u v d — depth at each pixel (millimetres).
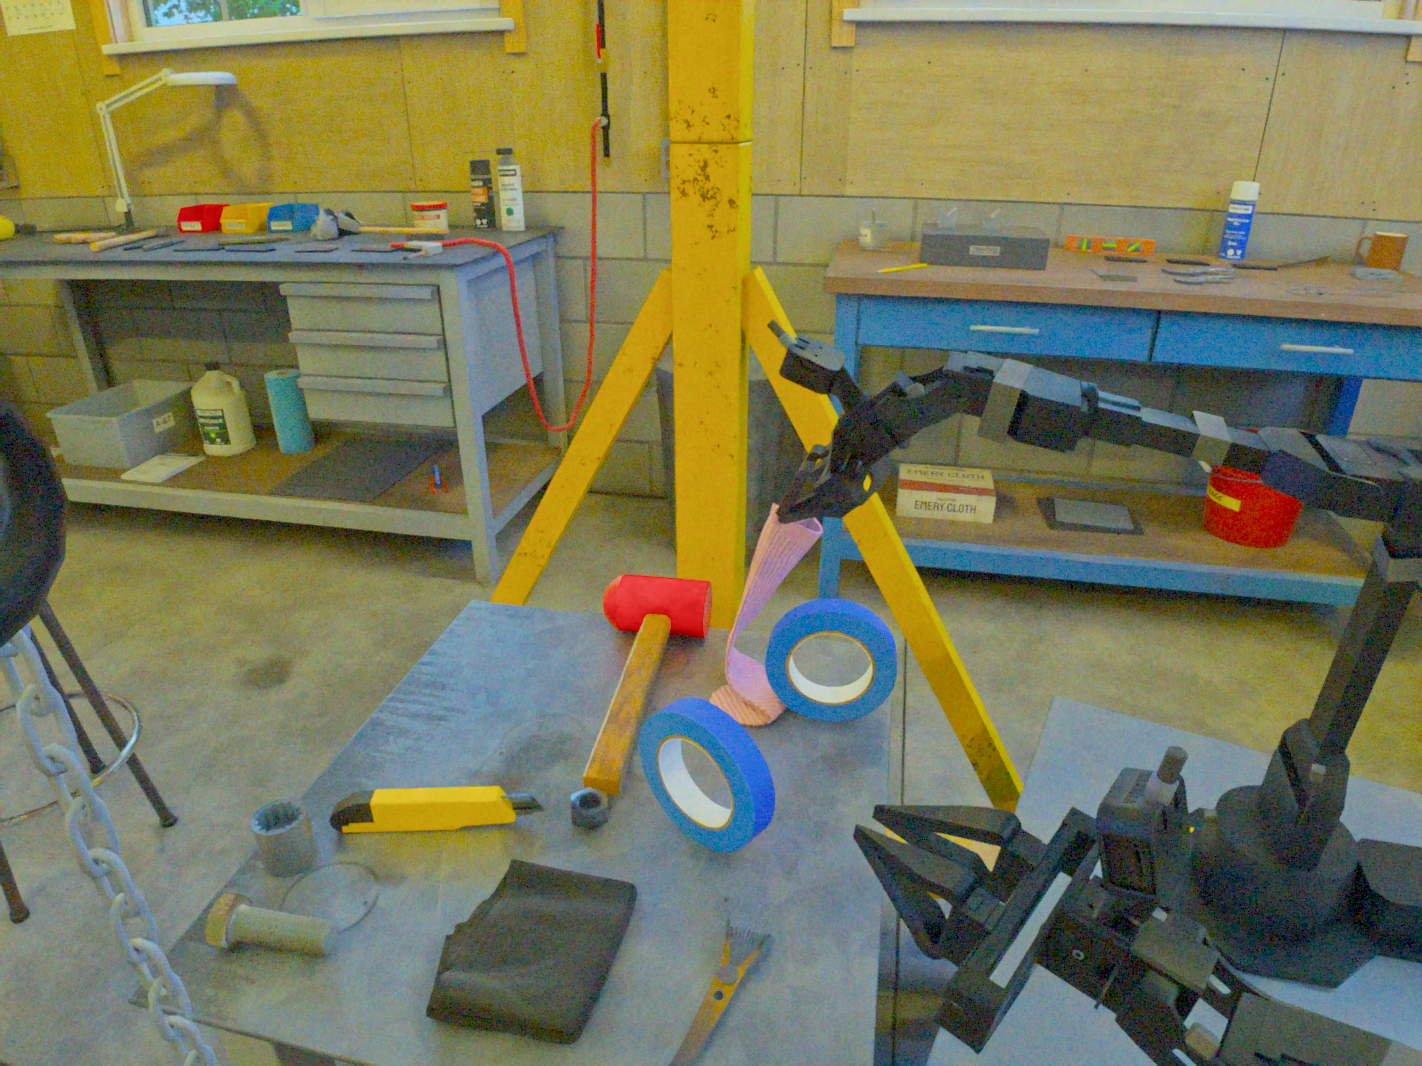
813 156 2496
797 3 2333
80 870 1565
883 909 1505
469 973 577
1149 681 2093
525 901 646
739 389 1084
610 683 913
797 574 2583
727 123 942
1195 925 414
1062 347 2015
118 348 3288
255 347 3157
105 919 1468
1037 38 2250
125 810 1707
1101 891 419
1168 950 397
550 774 789
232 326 3139
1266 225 2320
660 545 2754
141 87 2815
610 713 826
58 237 2604
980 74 2316
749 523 2548
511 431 3086
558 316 2820
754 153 2525
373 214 2845
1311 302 1827
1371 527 2602
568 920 623
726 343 1049
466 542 2777
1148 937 402
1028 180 2404
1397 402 2436
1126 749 1022
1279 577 2140
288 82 2711
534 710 873
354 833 722
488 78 2584
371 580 2558
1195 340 1945
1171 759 362
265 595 2479
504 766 798
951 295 1984
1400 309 1792
